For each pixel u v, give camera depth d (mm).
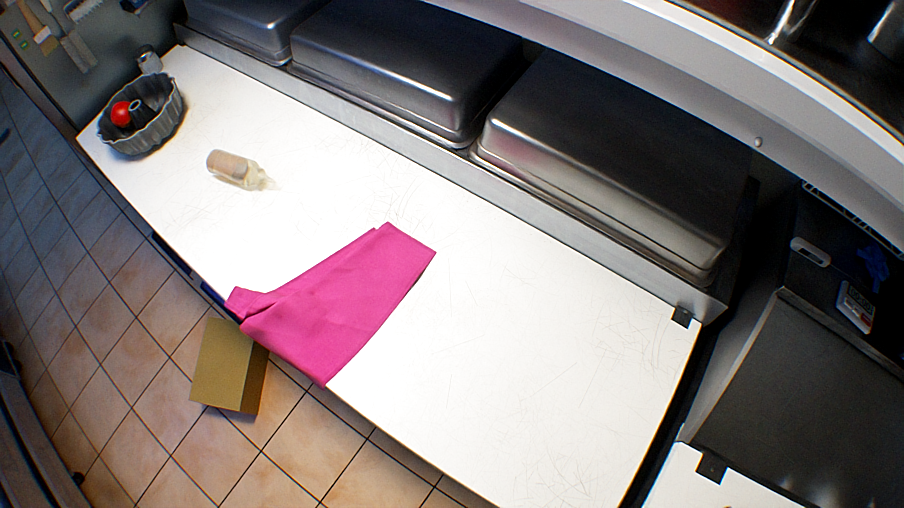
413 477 1406
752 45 270
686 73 330
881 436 510
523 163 762
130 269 1816
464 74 795
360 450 1453
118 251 1866
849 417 542
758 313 621
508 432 663
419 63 814
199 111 1038
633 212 683
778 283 594
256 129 992
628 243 727
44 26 790
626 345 726
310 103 1006
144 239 1897
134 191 918
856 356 551
